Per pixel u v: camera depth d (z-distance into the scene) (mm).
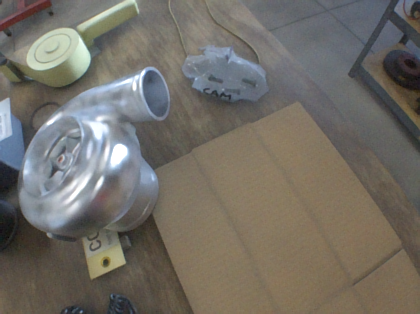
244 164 351
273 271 292
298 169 342
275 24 1687
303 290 281
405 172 1195
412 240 297
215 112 398
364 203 316
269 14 1736
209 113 398
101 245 314
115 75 446
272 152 355
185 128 390
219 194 336
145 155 375
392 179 333
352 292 274
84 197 227
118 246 311
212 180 344
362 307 266
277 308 275
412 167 1202
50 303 297
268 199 328
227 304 281
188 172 351
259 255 301
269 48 448
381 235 297
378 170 340
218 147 364
